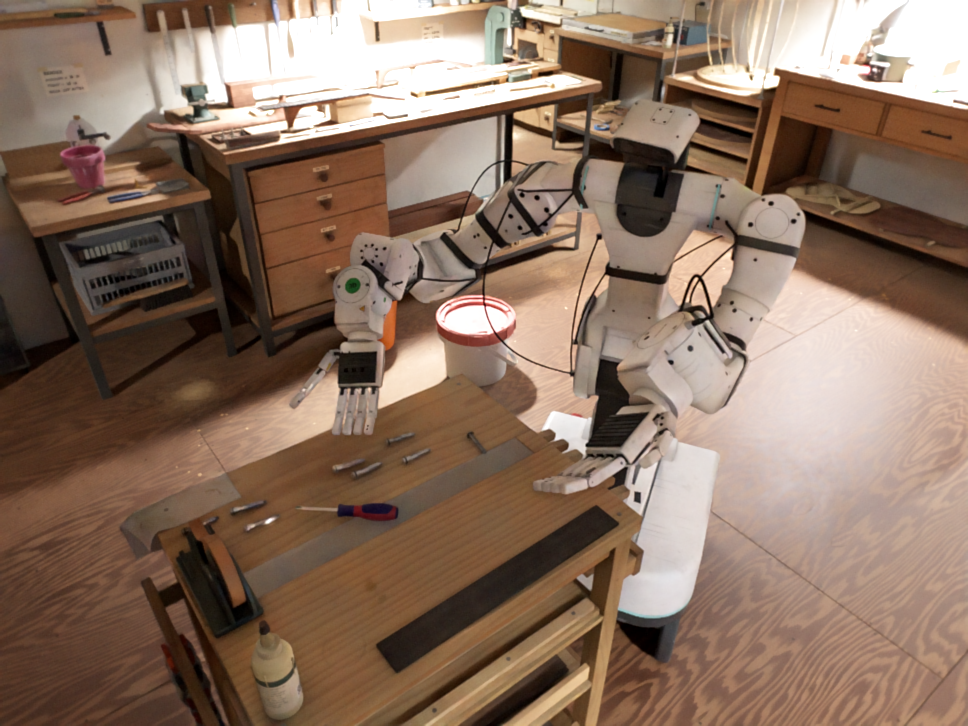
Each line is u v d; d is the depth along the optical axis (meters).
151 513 1.257
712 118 4.270
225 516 1.255
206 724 1.097
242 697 0.981
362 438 1.433
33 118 2.747
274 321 3.069
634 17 5.064
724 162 4.461
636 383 0.882
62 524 2.291
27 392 2.864
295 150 2.704
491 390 2.914
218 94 3.118
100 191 2.619
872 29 3.911
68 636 1.958
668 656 1.826
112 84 2.855
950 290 3.672
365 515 1.236
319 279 3.105
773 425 2.750
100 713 1.781
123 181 2.729
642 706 1.813
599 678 1.534
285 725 0.949
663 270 1.379
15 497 2.387
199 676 1.209
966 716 1.802
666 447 0.761
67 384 2.912
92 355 2.719
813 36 4.302
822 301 3.560
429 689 1.246
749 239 1.215
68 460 2.539
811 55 4.350
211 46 3.012
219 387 2.908
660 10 5.084
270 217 2.832
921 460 2.594
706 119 4.694
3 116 2.686
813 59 4.003
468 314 2.945
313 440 1.426
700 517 1.838
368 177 3.028
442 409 1.513
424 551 1.196
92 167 2.613
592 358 1.584
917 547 2.256
